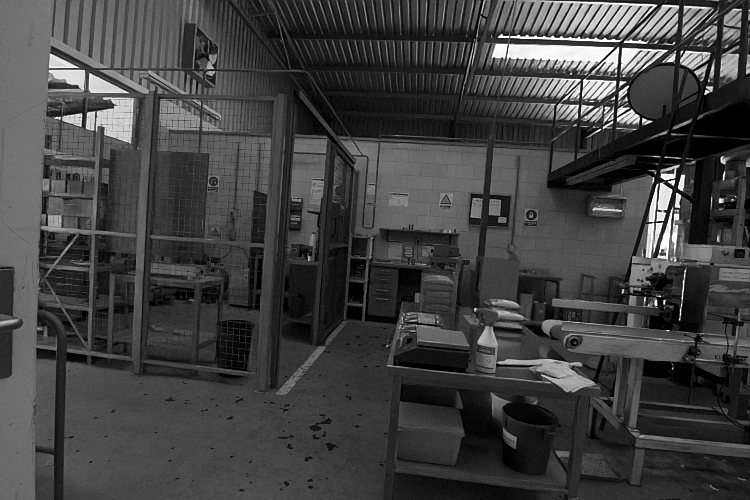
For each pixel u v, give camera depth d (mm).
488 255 6003
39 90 647
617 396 2311
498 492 1959
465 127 14450
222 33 8103
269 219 2922
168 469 1935
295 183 6311
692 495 2011
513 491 1974
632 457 2088
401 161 6107
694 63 9586
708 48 8885
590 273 5840
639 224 5736
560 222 5866
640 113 3481
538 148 5855
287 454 2163
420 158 6072
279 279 2971
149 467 1936
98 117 5186
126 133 5725
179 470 1935
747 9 2262
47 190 3149
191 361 3172
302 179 6296
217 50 7614
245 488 1846
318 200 6276
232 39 8523
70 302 3290
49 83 4436
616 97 3877
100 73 5094
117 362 3310
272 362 2998
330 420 2603
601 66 10204
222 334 3145
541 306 5619
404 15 9012
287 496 1815
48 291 3661
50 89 4462
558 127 14002
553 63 10322
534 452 1767
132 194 3143
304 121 14140
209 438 2257
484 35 7449
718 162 13220
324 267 4252
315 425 2519
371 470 2075
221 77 8220
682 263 2187
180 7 6655
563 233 5866
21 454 663
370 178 6171
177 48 6689
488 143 3993
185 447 2143
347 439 2376
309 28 9789
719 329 3569
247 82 9444
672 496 1996
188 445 2165
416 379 1746
